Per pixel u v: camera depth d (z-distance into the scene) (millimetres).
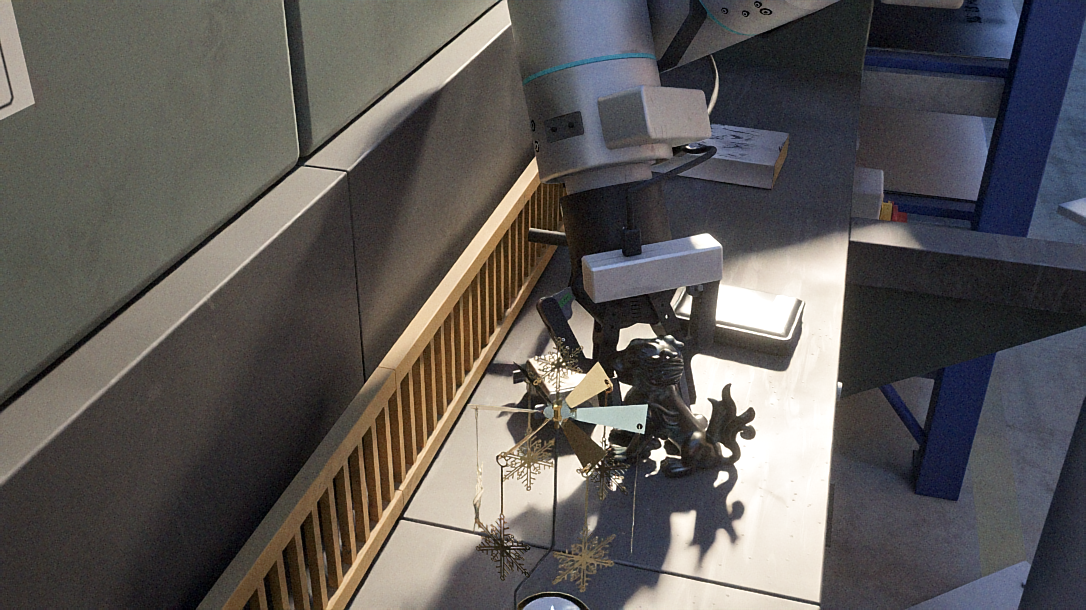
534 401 845
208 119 512
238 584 513
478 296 834
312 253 584
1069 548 1434
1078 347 2590
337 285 621
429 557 700
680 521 733
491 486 762
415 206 725
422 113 712
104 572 442
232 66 526
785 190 1208
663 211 772
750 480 771
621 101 721
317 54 610
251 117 550
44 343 424
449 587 677
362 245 648
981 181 1863
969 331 1142
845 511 2069
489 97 847
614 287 704
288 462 593
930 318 1147
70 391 422
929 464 2074
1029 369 2504
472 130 818
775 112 1425
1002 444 2258
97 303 452
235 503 541
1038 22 1654
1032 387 2441
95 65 429
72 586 423
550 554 704
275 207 569
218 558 533
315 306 597
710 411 843
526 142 973
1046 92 1698
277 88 572
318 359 611
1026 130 1733
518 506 744
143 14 454
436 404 790
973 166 2084
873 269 1112
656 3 782
